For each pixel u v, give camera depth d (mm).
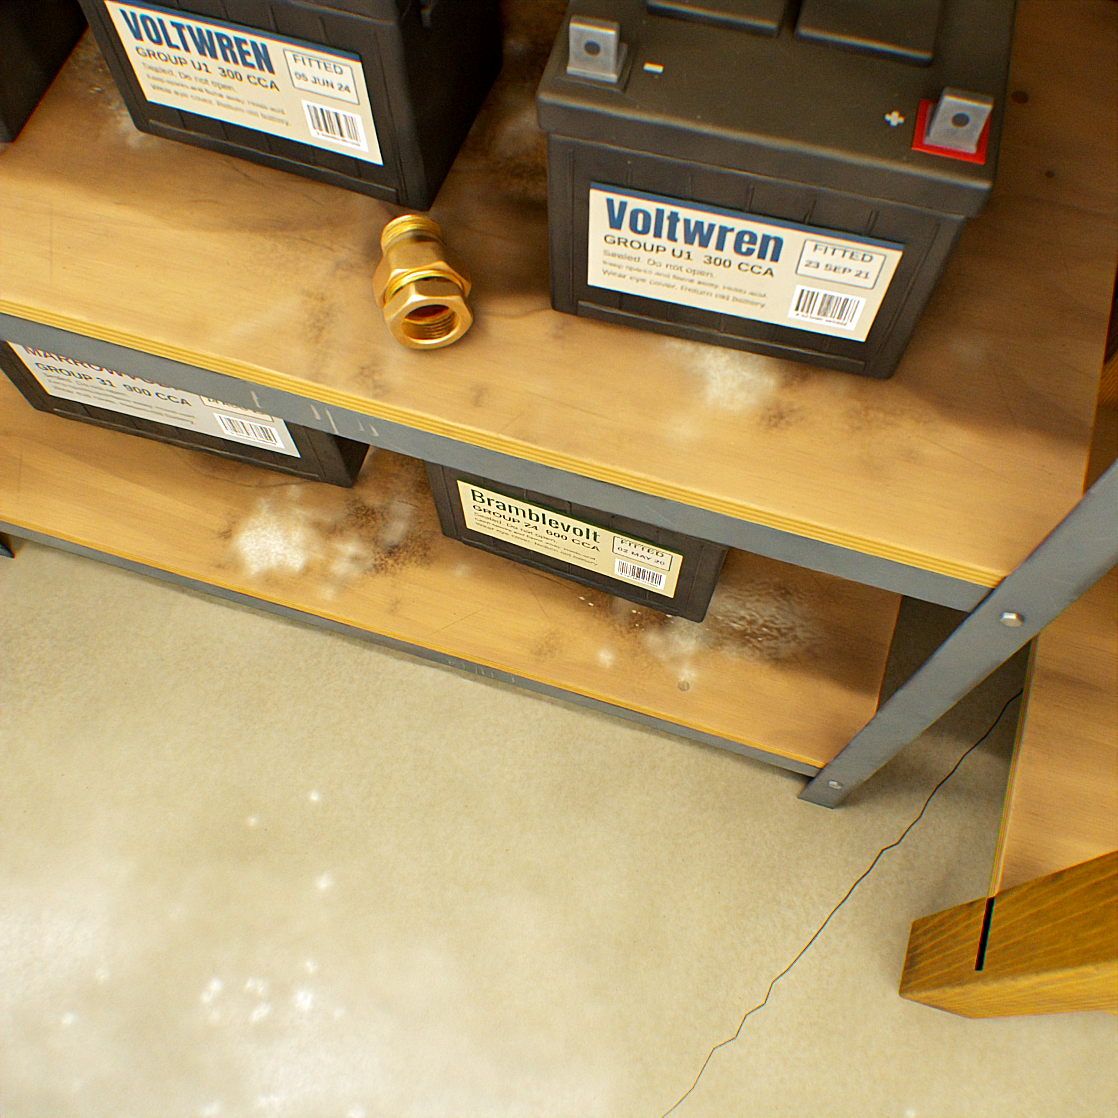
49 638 1126
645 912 1022
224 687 1106
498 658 981
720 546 827
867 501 573
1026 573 542
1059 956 669
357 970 1003
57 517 1034
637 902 1026
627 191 515
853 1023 986
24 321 642
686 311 585
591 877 1034
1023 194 651
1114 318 938
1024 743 860
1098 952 616
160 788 1067
